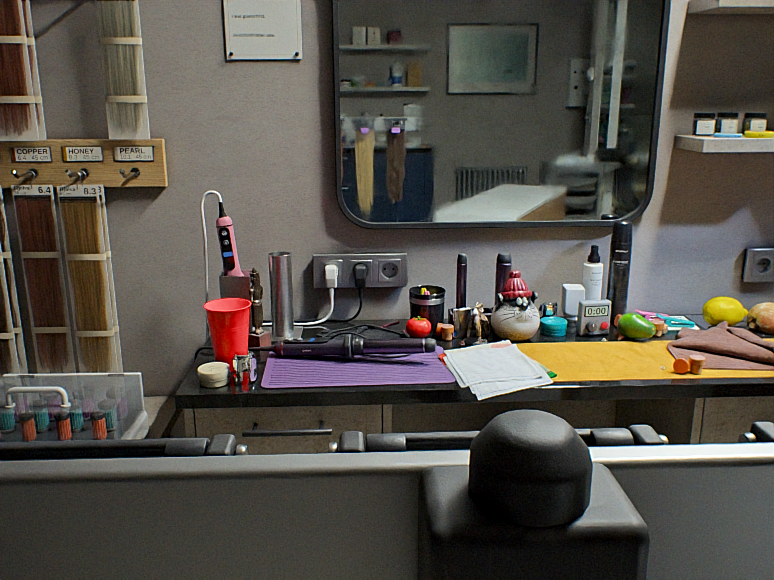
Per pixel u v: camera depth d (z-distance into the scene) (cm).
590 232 177.7
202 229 173.6
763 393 140.4
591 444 23.2
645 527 17.9
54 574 21.4
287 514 21.2
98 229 164.4
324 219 174.1
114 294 172.8
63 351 176.4
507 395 138.3
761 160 174.7
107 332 171.2
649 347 158.8
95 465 21.1
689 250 180.0
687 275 181.7
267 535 21.3
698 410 143.0
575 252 178.9
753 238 179.8
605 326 166.1
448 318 174.0
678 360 143.4
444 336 163.7
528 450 17.7
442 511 18.4
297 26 161.8
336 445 22.8
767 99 170.9
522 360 147.4
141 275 175.9
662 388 139.2
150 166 167.2
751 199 177.2
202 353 156.9
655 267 180.8
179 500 20.9
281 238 174.9
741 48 167.6
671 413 153.2
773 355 146.3
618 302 173.3
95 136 166.8
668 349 156.1
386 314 181.1
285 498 21.0
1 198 165.9
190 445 22.4
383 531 21.5
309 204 173.0
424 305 167.0
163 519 21.0
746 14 165.6
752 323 170.4
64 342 175.8
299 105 166.9
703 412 143.2
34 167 166.2
